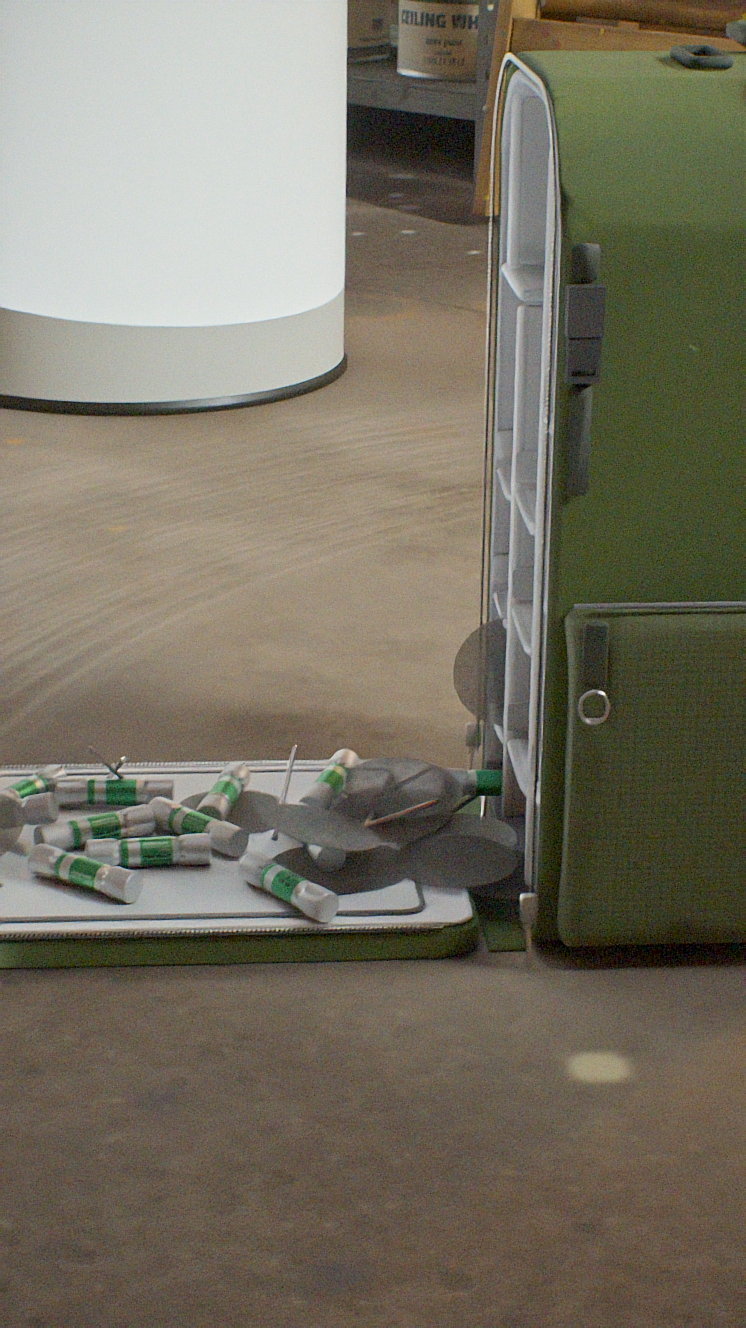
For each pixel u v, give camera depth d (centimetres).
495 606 124.3
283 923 109.9
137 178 190.8
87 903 111.2
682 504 104.3
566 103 102.0
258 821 119.8
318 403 200.8
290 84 194.5
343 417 196.8
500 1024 104.9
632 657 104.2
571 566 104.8
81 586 157.3
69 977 108.3
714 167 101.0
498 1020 105.2
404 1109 98.3
